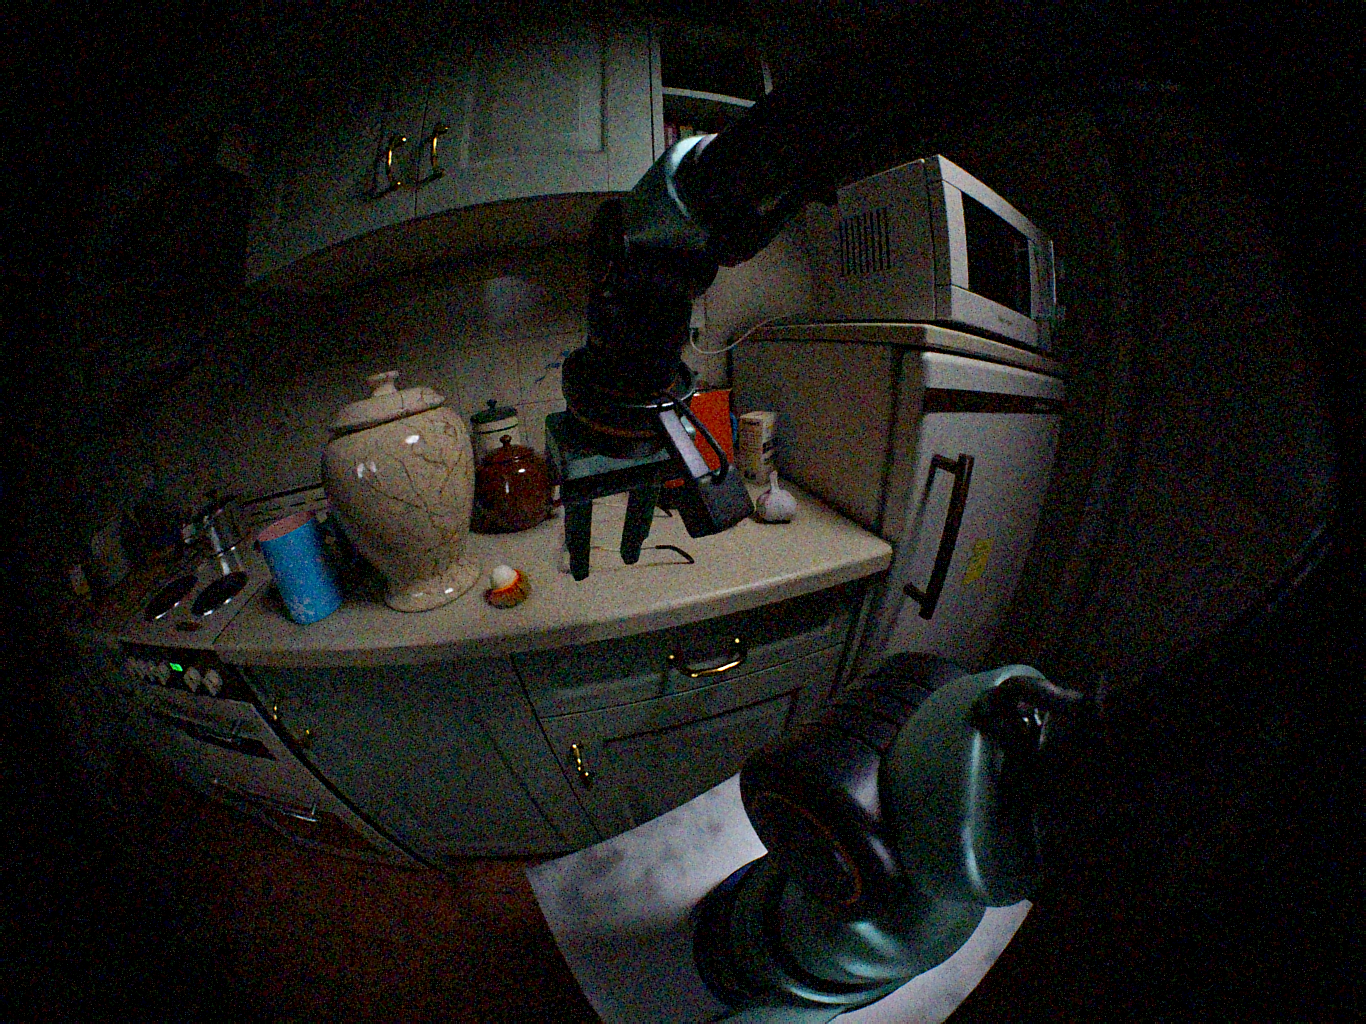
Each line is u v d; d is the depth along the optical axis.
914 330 0.386
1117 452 0.544
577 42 0.325
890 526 0.492
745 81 0.475
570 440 0.194
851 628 0.564
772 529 0.547
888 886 0.053
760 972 0.094
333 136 0.263
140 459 0.386
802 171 0.065
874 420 0.493
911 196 0.364
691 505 0.159
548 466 0.228
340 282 0.540
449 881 0.587
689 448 0.171
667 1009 0.121
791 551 0.487
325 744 0.382
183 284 0.295
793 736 0.099
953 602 0.589
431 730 0.424
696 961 0.151
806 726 0.101
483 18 0.238
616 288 0.136
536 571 0.465
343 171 0.309
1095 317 0.516
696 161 0.083
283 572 0.299
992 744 0.053
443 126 0.332
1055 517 0.773
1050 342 0.472
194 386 0.464
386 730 0.405
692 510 0.160
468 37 0.255
